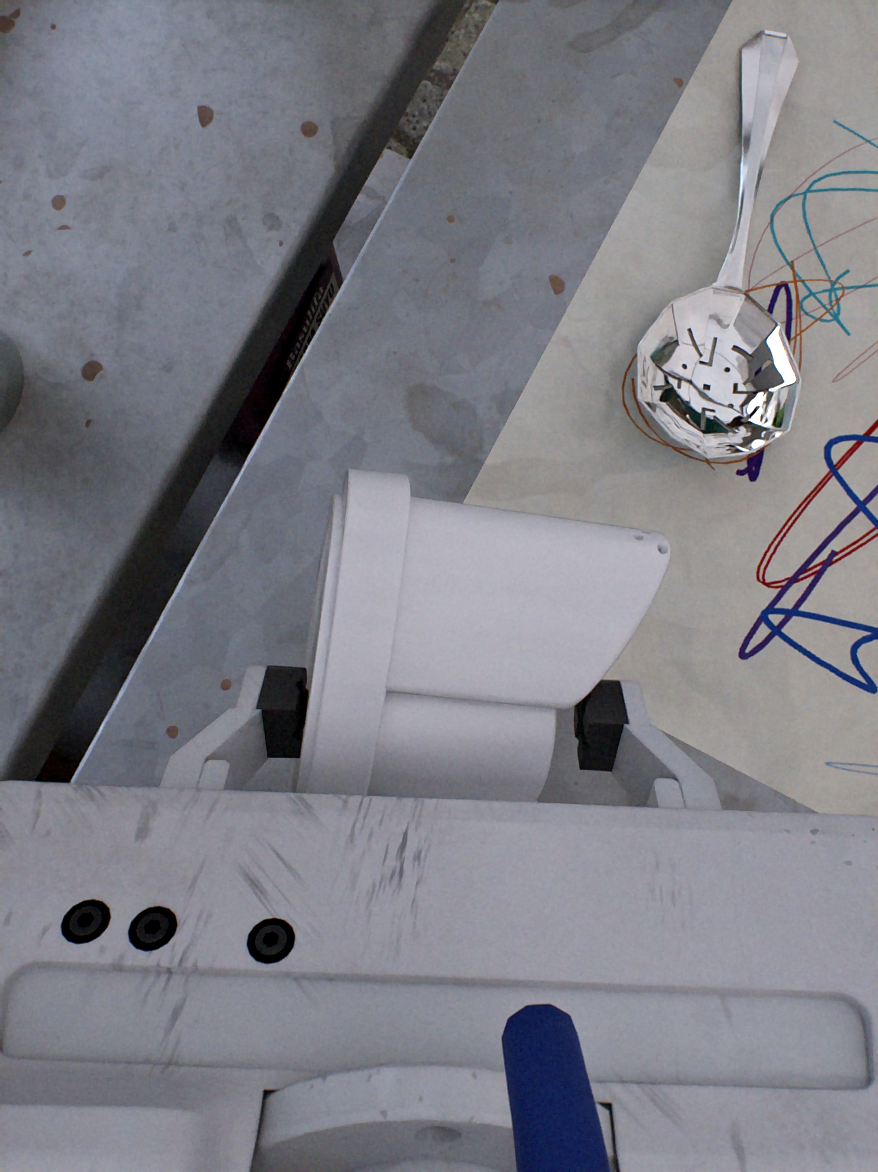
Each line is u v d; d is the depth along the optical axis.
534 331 0.362
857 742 0.335
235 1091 0.127
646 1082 0.132
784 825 0.171
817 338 0.359
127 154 0.466
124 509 0.438
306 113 0.467
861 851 0.166
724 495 0.350
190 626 0.348
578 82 0.378
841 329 0.359
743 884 0.159
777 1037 0.140
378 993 0.143
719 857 0.164
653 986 0.144
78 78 0.473
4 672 0.428
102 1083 0.125
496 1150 0.121
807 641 0.341
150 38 0.475
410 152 1.313
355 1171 0.127
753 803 0.333
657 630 0.343
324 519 0.353
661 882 0.159
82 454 0.443
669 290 0.363
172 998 0.141
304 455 0.357
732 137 0.372
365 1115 0.116
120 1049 0.135
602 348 0.360
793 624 0.342
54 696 0.431
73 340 0.452
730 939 0.151
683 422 0.340
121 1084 0.125
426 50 0.491
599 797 0.335
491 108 0.377
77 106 0.471
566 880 0.159
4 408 0.447
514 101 0.377
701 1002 0.144
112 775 0.341
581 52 0.380
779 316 0.360
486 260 0.367
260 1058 0.134
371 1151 0.122
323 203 0.461
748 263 0.364
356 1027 0.139
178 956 0.144
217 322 0.451
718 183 0.369
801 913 0.155
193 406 0.445
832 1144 0.125
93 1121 0.115
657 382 0.345
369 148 0.480
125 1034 0.136
